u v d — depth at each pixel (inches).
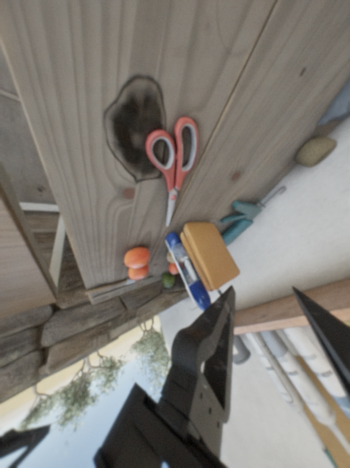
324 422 11.28
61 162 4.95
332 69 7.24
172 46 4.01
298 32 5.21
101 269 12.62
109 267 13.05
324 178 13.38
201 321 3.48
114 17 3.24
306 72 6.68
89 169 5.56
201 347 2.65
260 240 19.09
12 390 14.09
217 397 2.90
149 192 8.02
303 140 11.43
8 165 24.35
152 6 3.36
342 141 12.28
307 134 11.00
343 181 12.37
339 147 12.45
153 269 19.95
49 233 28.15
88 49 3.41
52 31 3.03
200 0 3.61
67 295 21.97
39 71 3.33
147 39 3.71
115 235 9.68
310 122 9.95
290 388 13.96
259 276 19.51
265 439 20.20
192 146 6.69
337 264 12.99
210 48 4.42
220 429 2.48
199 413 2.18
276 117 8.05
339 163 12.51
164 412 2.17
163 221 11.15
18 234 9.01
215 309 3.75
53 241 27.34
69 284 23.07
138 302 25.28
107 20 3.23
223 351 3.43
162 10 3.47
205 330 3.16
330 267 13.40
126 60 3.82
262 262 19.03
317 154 11.08
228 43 4.53
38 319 18.45
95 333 20.05
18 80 3.30
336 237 12.94
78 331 19.30
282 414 17.98
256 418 21.26
